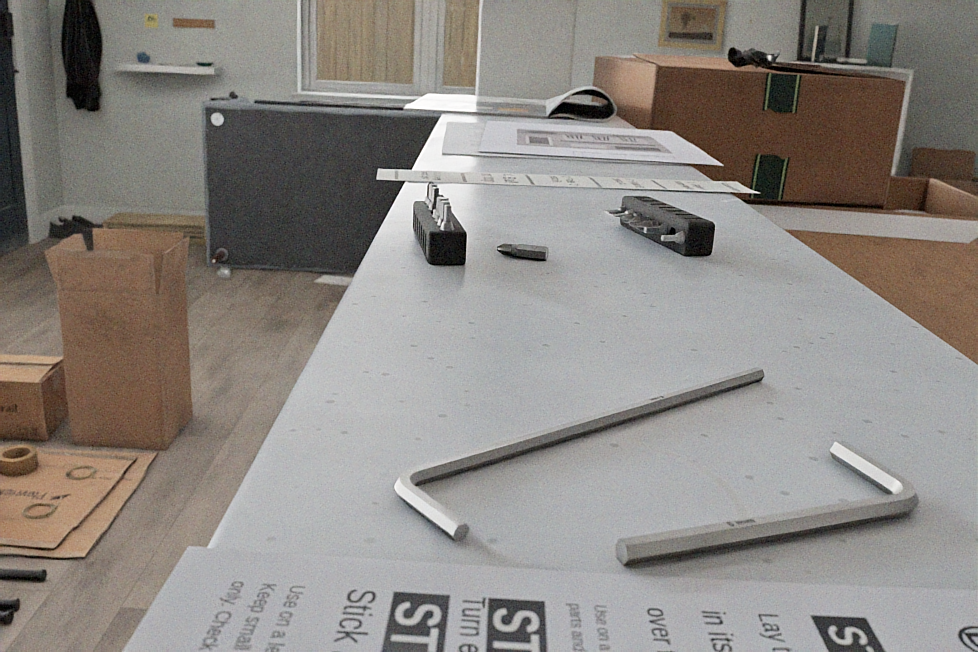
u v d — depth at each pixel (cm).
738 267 45.1
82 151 544.8
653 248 48.1
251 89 533.2
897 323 37.2
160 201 554.0
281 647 15.9
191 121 539.1
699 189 67.4
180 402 290.5
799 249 49.8
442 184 64.1
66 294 264.4
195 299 429.4
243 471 269.6
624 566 19.1
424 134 461.3
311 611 17.0
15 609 199.3
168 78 531.4
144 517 241.7
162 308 269.2
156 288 290.4
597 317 35.9
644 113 122.8
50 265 262.8
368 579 18.1
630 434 25.5
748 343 33.8
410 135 461.5
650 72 120.2
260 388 330.6
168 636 16.0
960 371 31.9
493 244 47.1
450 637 16.5
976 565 19.7
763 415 27.3
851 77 119.7
